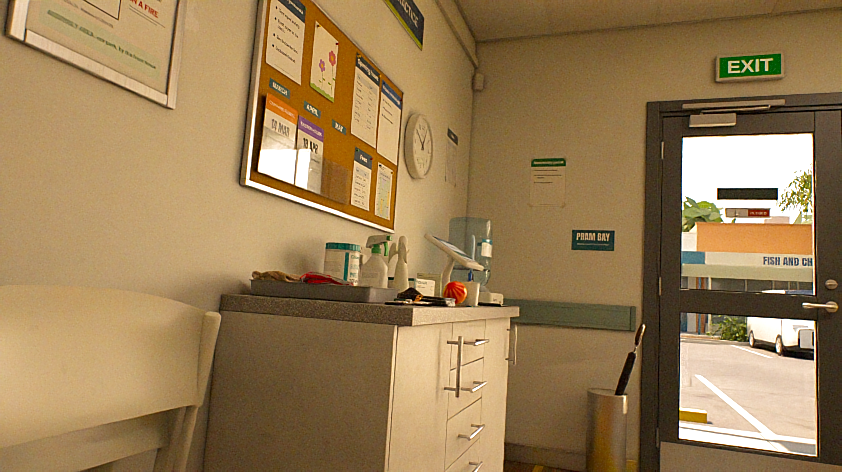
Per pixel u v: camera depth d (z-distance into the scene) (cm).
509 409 327.7
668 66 323.1
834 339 280.7
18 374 74.9
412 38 251.7
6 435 72.1
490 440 215.8
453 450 165.5
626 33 333.3
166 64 115.8
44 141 92.1
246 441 126.7
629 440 304.9
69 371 82.2
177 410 104.9
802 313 286.6
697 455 293.7
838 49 296.0
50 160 93.2
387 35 226.0
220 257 133.8
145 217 112.3
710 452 291.9
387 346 118.6
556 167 336.6
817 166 292.7
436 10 284.8
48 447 84.3
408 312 118.0
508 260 339.1
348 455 118.3
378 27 217.5
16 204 88.1
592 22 329.7
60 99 94.6
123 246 107.4
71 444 87.8
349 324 122.1
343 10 189.8
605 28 335.8
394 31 232.9
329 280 132.3
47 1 91.5
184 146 121.9
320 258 179.1
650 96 324.2
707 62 316.4
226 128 134.7
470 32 349.9
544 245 333.2
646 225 314.5
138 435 99.1
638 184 320.2
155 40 112.9
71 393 81.7
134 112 109.1
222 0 132.3
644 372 305.3
